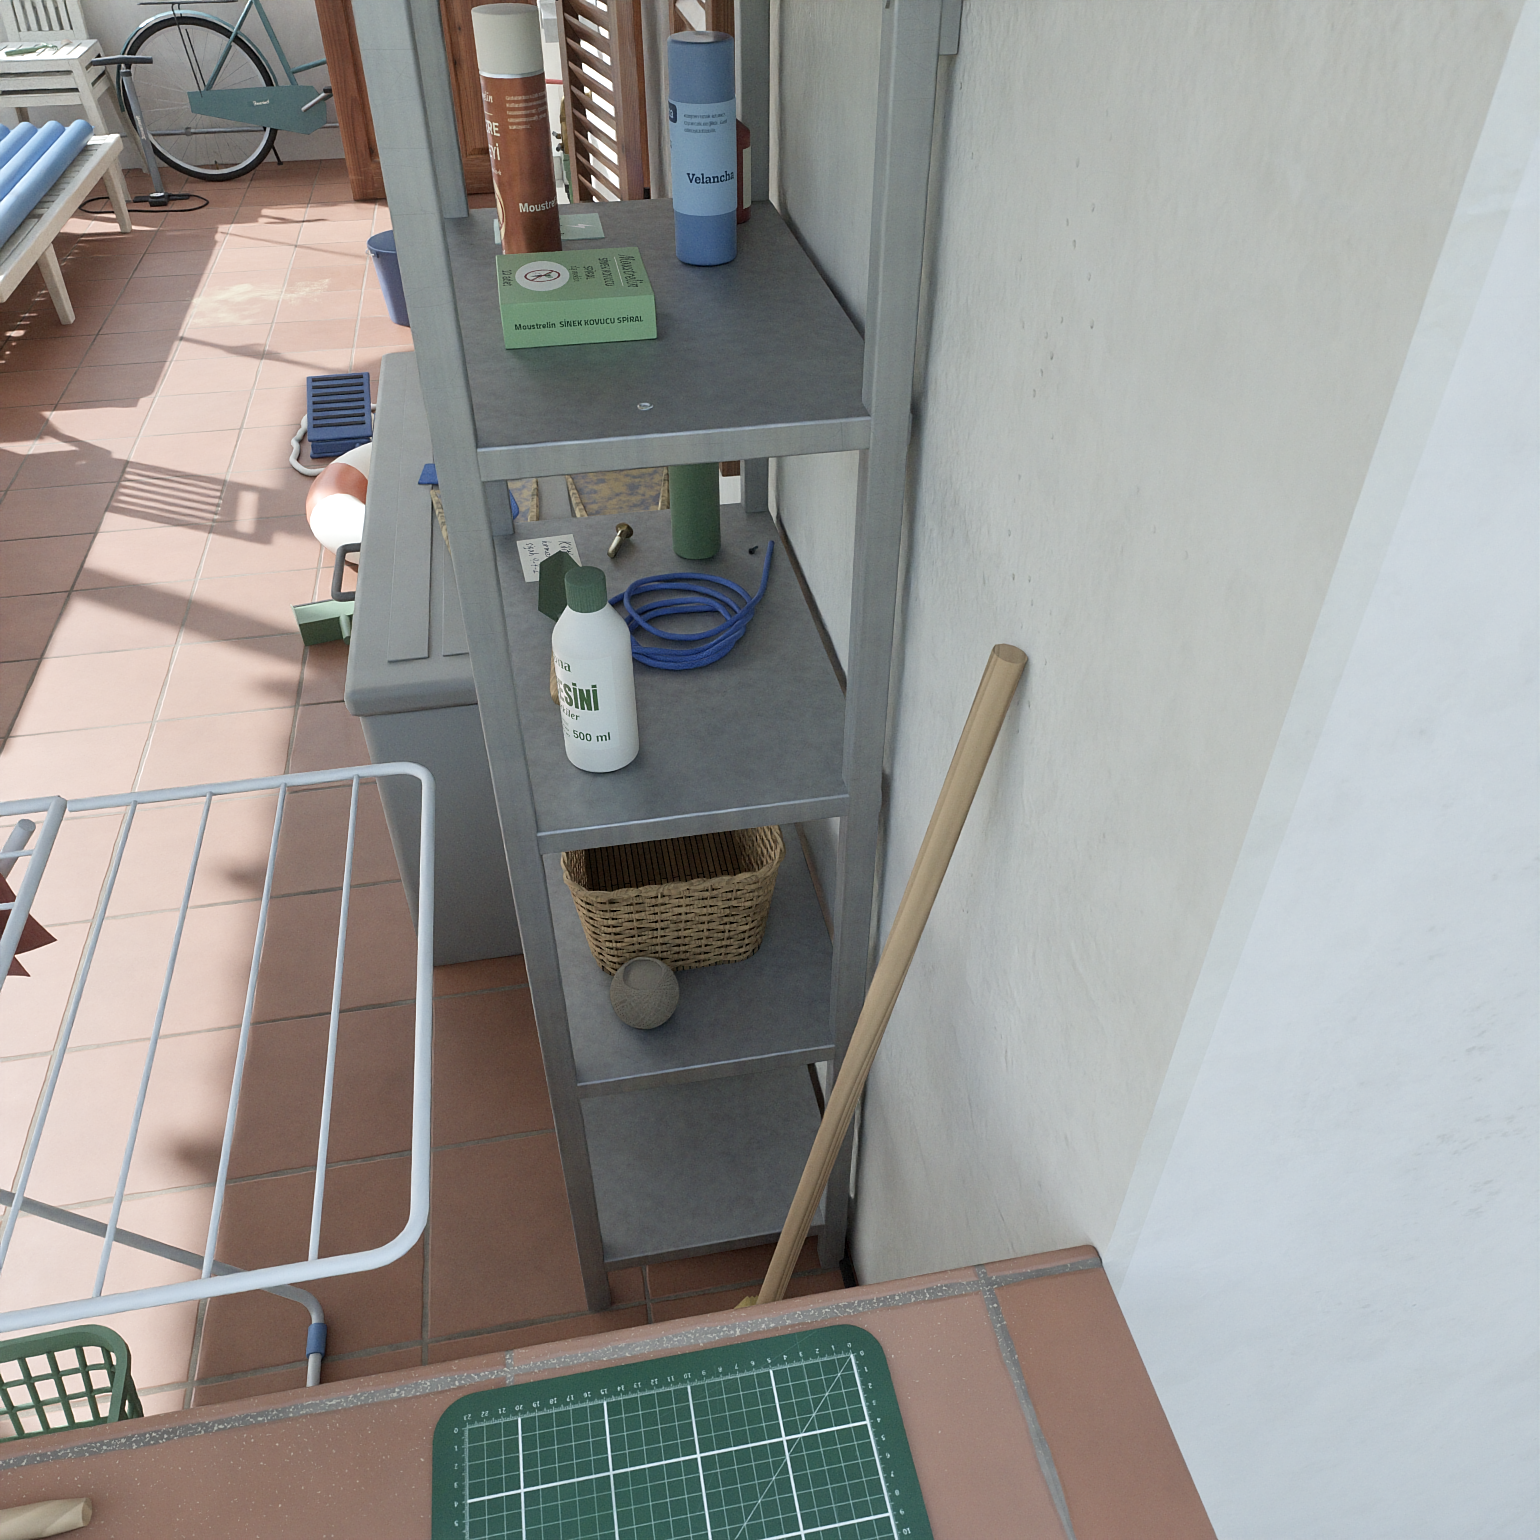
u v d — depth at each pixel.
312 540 3.334
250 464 3.675
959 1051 1.093
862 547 1.029
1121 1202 0.772
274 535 3.354
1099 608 0.700
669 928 1.463
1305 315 0.483
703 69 1.106
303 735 2.692
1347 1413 1.078
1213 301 0.547
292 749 2.655
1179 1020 0.663
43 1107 0.898
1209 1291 0.872
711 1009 1.482
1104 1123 0.784
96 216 5.521
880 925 1.340
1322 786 0.562
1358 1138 0.774
